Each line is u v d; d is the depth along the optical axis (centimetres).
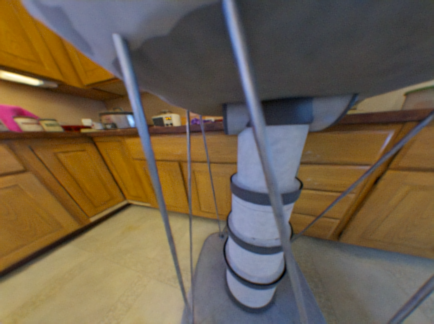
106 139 80.4
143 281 57.5
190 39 5.6
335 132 42.1
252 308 35.6
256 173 18.0
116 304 50.0
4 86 83.4
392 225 51.0
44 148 66.0
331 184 50.3
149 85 9.8
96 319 46.1
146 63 7.2
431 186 41.8
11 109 72.5
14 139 57.5
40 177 65.4
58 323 45.4
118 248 75.2
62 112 108.8
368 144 40.7
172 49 6.2
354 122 38.2
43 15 6.0
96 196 90.0
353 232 57.8
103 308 49.0
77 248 76.3
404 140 14.3
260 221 20.8
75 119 116.9
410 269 58.0
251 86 5.0
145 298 51.5
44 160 66.4
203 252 55.9
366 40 5.6
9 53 67.9
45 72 79.5
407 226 49.5
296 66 7.2
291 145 15.2
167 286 55.2
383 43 5.8
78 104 117.8
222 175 64.8
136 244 77.5
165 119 98.8
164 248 73.9
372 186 48.0
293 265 9.2
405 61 6.9
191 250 28.6
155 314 46.7
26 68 73.1
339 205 53.5
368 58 6.7
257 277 28.5
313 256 65.7
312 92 11.2
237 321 34.8
